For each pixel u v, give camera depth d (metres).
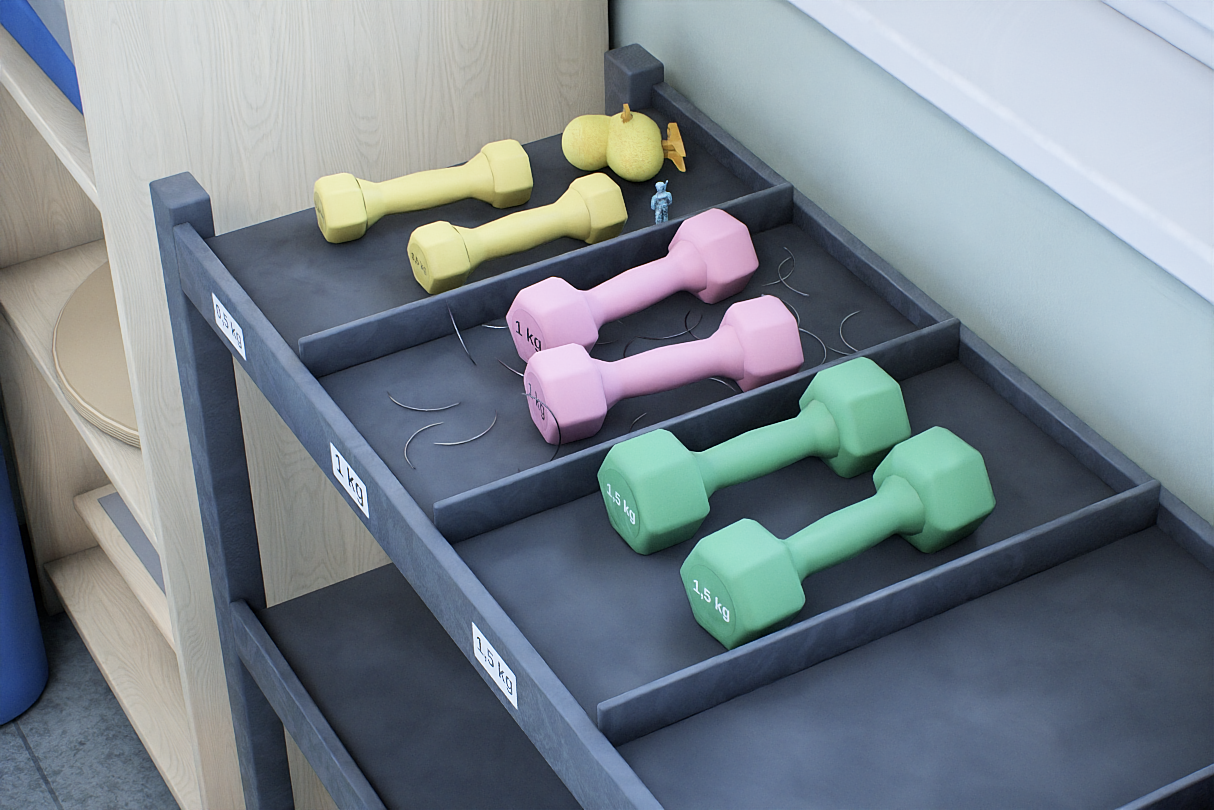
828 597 1.311
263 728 1.883
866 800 1.188
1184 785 1.151
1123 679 1.254
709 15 1.718
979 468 1.317
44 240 2.251
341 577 1.993
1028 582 1.317
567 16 1.813
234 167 1.736
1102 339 1.415
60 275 2.230
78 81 1.656
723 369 1.444
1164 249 1.279
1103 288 1.398
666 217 1.601
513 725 1.709
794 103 1.650
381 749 1.692
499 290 1.522
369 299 1.555
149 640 2.346
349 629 1.795
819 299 1.544
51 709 2.372
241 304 1.525
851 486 1.388
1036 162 1.358
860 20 1.476
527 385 1.430
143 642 2.344
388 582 1.837
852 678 1.259
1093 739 1.219
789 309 1.536
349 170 1.787
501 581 1.327
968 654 1.272
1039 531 1.305
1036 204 1.432
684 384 1.440
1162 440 1.394
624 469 1.317
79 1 1.608
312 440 1.465
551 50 1.822
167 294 1.671
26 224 2.233
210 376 1.683
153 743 2.231
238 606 1.794
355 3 1.715
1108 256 1.385
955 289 1.541
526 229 1.568
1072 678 1.255
